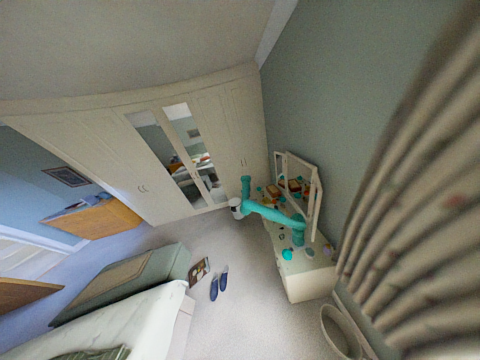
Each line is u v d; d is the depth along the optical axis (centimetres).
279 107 120.8
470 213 28.2
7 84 117.5
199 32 83.3
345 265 70.7
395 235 39.7
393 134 37.3
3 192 227.9
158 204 235.6
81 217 245.4
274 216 75.4
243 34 96.6
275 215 75.5
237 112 170.4
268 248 168.6
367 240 51.0
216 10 72.8
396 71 40.7
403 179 34.9
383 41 42.5
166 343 94.0
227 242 191.6
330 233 92.2
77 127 159.9
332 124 64.2
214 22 79.3
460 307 34.3
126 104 152.4
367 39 45.9
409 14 38.1
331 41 57.4
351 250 58.7
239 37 98.3
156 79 130.4
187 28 78.5
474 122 25.8
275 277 140.1
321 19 60.9
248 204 74.3
